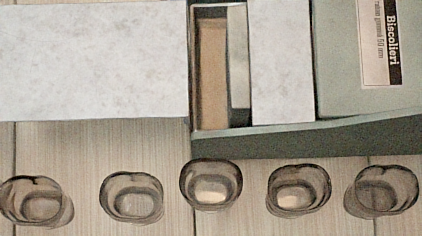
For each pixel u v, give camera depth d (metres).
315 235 0.724
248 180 0.734
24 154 0.738
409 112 0.580
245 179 0.734
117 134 0.742
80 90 0.635
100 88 0.636
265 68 0.633
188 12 0.707
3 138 0.741
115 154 0.738
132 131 0.743
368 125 0.607
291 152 0.702
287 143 0.664
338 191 0.732
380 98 0.605
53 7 0.650
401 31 0.617
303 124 0.617
